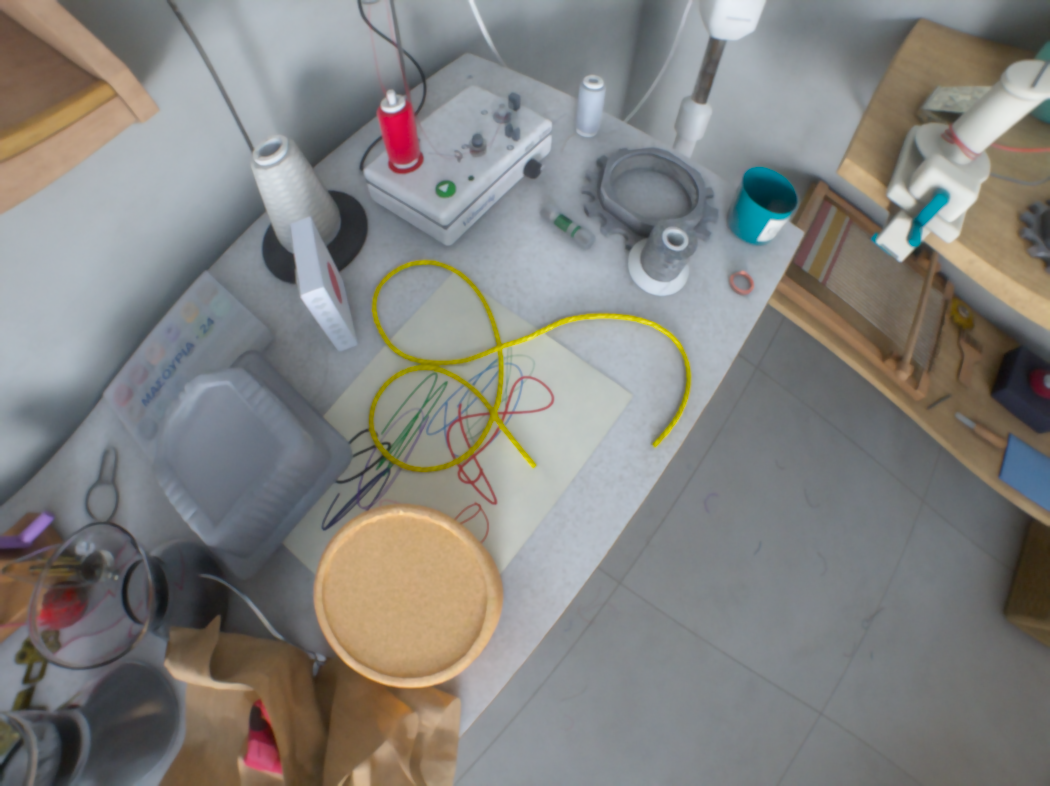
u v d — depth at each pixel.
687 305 0.440
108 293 0.367
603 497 0.385
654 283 0.436
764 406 1.199
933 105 0.488
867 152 0.473
